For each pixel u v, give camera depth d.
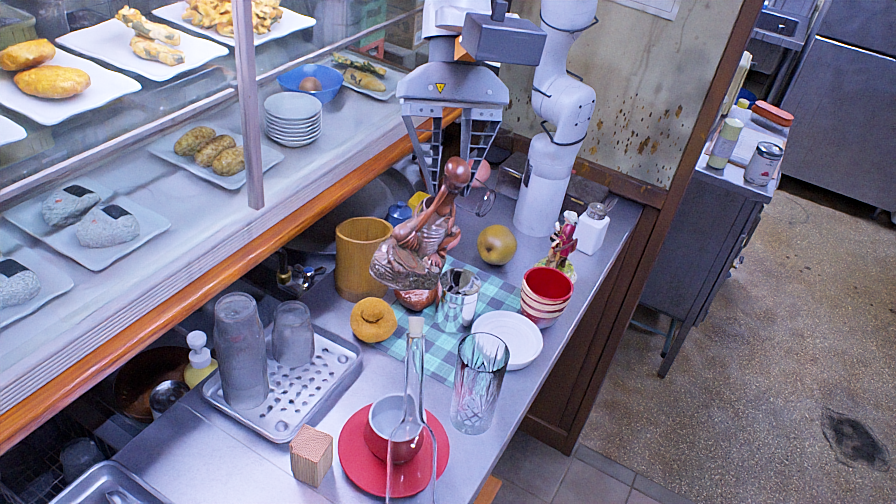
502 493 1.892
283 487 0.814
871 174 3.263
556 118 1.143
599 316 1.689
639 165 1.415
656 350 2.444
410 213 1.181
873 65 3.017
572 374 1.846
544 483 1.935
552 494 1.908
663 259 2.077
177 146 0.975
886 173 3.223
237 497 0.796
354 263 1.039
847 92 3.133
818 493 2.012
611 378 2.304
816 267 3.013
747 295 2.780
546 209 1.267
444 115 1.301
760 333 2.592
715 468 2.046
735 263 2.959
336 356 0.988
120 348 0.735
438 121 0.692
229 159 0.949
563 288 1.099
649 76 1.304
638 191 1.427
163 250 0.780
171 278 0.796
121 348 0.736
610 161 1.446
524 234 1.313
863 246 3.212
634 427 2.141
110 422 1.030
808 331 2.637
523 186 1.272
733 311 2.682
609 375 2.315
